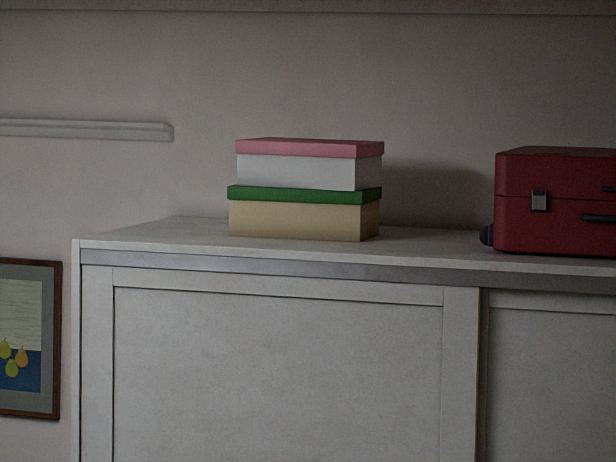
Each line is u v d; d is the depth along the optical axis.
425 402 3.859
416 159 4.436
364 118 4.468
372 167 4.168
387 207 4.469
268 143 4.142
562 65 4.306
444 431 3.843
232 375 3.990
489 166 4.381
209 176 4.608
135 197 4.676
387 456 3.896
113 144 4.682
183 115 4.615
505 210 3.882
